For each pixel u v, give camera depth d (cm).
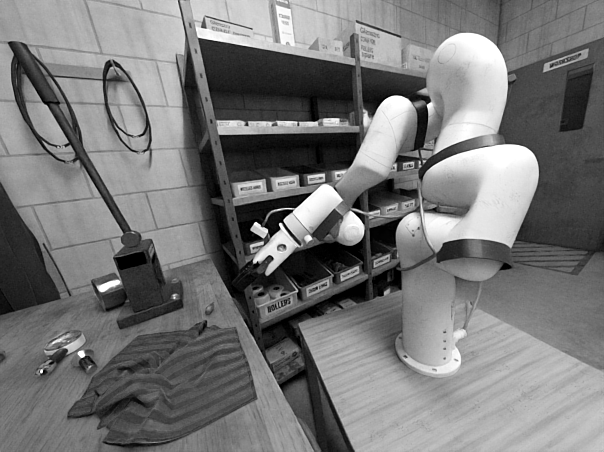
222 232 130.2
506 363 42.8
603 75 206.5
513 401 36.2
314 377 65.2
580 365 40.5
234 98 126.1
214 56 88.2
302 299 121.9
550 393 36.6
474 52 32.8
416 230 37.7
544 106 242.1
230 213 90.9
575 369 40.0
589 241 237.7
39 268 84.3
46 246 96.7
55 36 88.6
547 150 248.0
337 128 111.8
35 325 57.5
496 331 50.7
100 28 94.7
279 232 49.0
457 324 54.4
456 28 220.5
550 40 231.4
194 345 38.5
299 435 25.3
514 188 28.2
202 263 89.0
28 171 90.6
